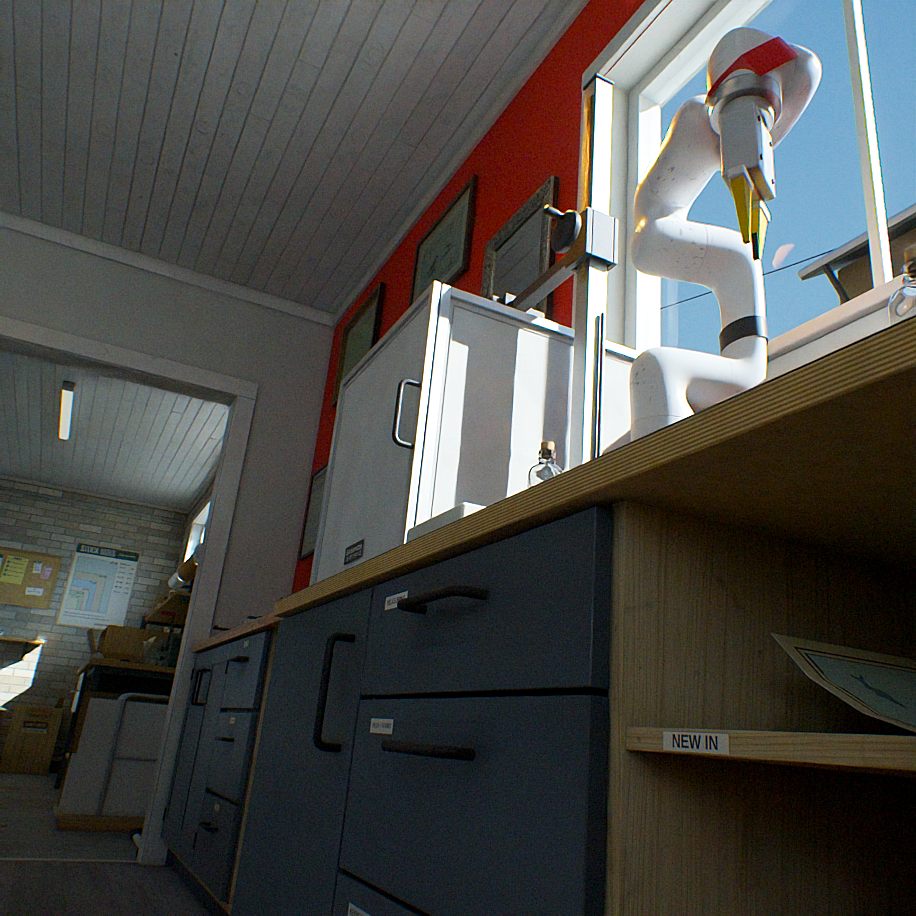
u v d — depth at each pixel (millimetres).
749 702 631
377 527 1234
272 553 3873
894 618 738
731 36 887
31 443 6979
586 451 1173
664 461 550
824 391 439
